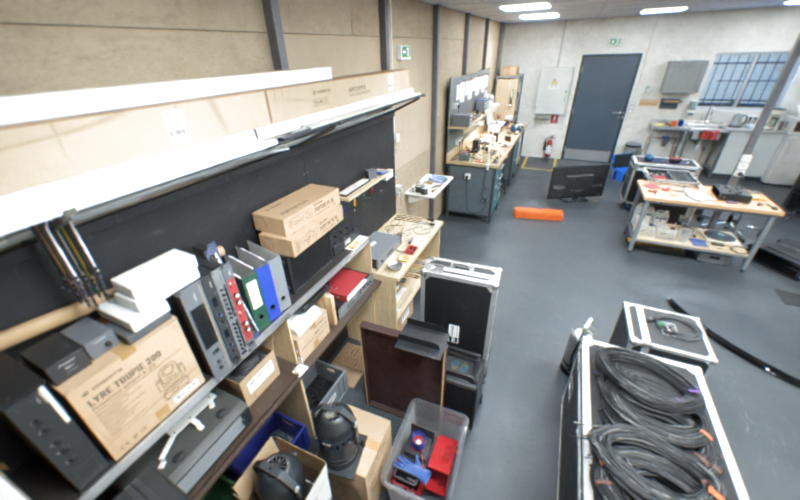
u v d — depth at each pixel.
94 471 1.097
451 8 4.115
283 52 1.860
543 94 7.321
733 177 4.005
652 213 4.371
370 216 3.113
